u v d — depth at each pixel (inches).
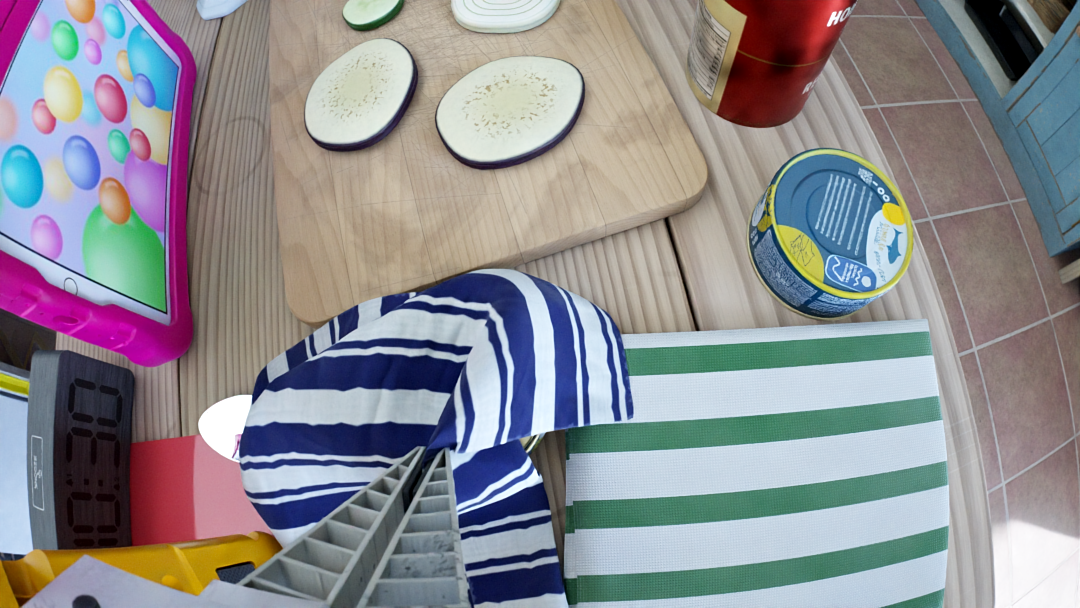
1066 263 42.65
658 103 11.15
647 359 9.69
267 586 3.51
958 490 8.84
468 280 8.88
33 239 6.44
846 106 11.66
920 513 8.32
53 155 7.20
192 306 11.42
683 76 12.17
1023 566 34.14
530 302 8.44
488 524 9.39
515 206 10.65
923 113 49.27
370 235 10.73
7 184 5.74
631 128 11.00
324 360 8.49
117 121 9.64
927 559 8.01
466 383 7.15
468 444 6.92
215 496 9.99
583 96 11.00
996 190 45.94
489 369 7.33
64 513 7.63
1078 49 29.02
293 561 3.90
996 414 39.36
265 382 10.23
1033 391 39.36
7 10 4.72
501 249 10.40
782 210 9.51
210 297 11.45
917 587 7.86
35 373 8.32
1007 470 37.58
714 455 9.08
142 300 9.65
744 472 8.94
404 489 5.60
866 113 49.60
